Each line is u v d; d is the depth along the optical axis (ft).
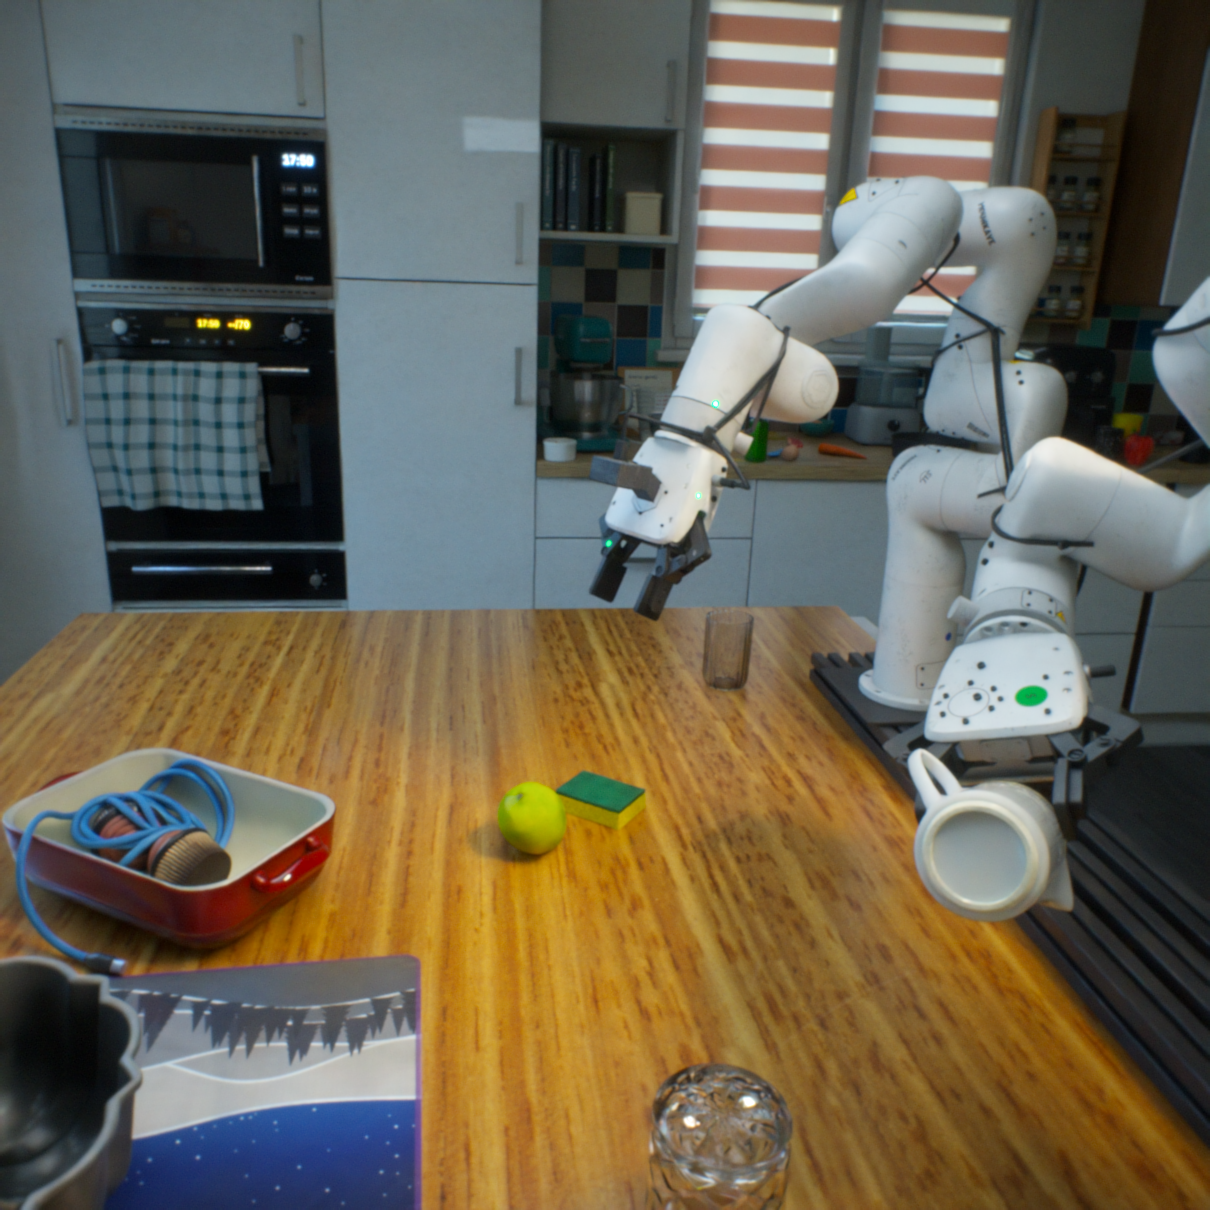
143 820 3.053
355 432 8.716
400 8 7.796
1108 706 10.439
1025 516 2.511
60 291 8.114
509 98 8.073
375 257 8.312
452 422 8.787
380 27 7.819
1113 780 10.097
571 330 9.206
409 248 8.322
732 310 3.250
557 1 8.634
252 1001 2.639
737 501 9.306
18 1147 2.146
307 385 8.546
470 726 4.270
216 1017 2.580
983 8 10.104
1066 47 10.317
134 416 8.233
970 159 10.575
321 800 3.117
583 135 9.659
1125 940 2.861
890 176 10.531
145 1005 2.613
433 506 8.989
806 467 9.217
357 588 9.133
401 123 8.036
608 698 4.598
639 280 10.496
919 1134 2.308
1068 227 10.869
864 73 10.265
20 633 8.899
